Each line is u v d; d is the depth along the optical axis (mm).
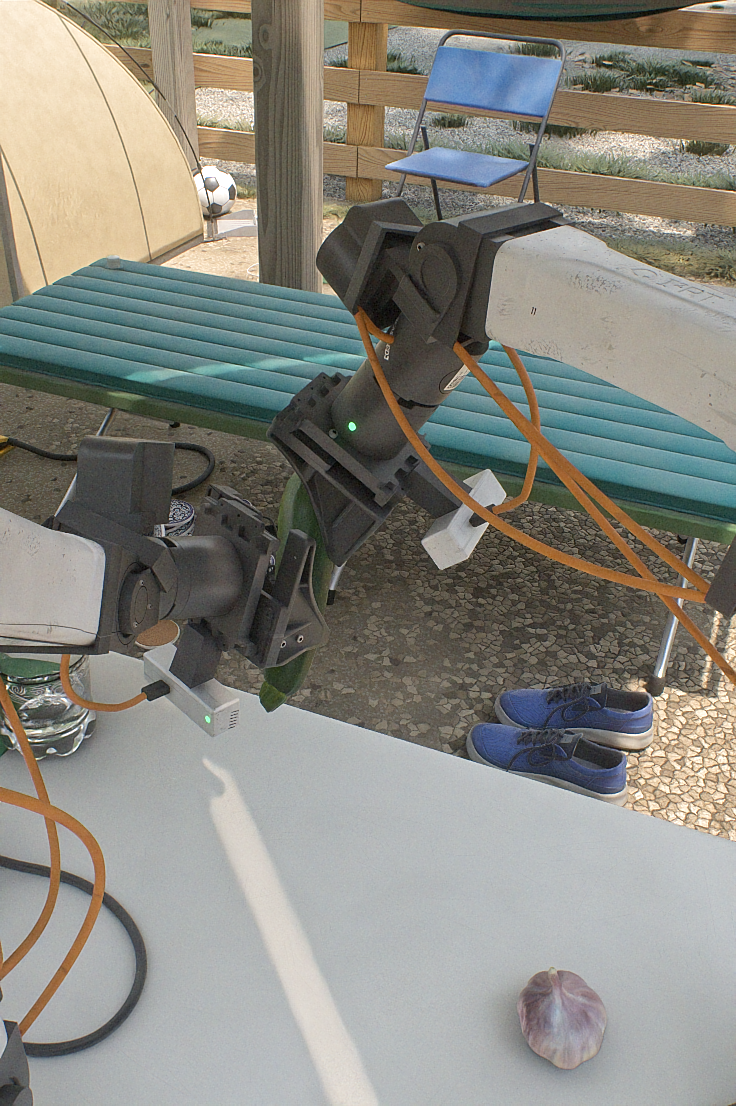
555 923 722
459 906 732
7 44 3392
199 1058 633
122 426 2930
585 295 516
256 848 769
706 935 718
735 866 769
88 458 619
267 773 833
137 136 3879
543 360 2244
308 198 2765
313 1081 623
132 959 689
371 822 793
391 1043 645
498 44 9577
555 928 719
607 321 512
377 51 4588
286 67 2565
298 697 2004
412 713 1976
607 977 688
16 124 3345
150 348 2236
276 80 2592
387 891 740
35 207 3402
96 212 3681
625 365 513
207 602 693
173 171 4085
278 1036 647
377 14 4469
